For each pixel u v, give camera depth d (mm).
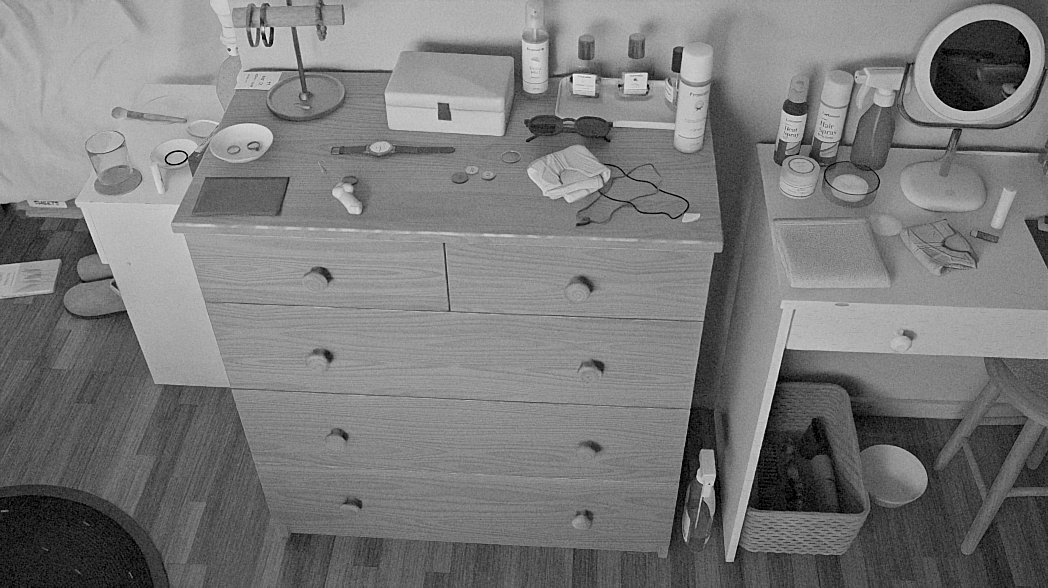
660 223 1498
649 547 2079
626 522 1972
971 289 1564
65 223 2866
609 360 1665
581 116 1687
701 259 1505
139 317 2278
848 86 1672
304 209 1531
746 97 1804
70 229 2846
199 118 2255
